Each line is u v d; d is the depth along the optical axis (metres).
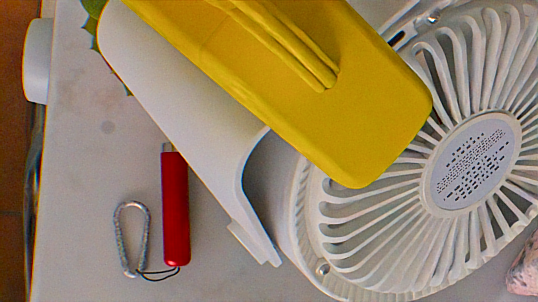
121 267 0.712
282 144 0.461
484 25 0.464
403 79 0.343
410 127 0.356
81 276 0.708
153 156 0.716
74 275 0.707
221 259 0.722
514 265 0.743
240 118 0.410
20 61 1.516
